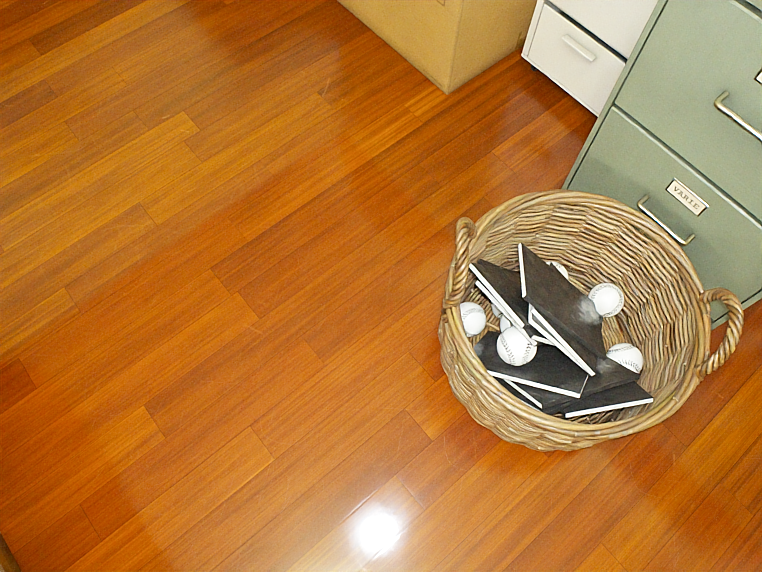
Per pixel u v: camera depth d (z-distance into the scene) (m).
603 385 1.040
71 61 1.588
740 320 0.885
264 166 1.446
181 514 1.104
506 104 1.543
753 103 0.863
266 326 1.268
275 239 1.359
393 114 1.522
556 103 1.548
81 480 1.125
